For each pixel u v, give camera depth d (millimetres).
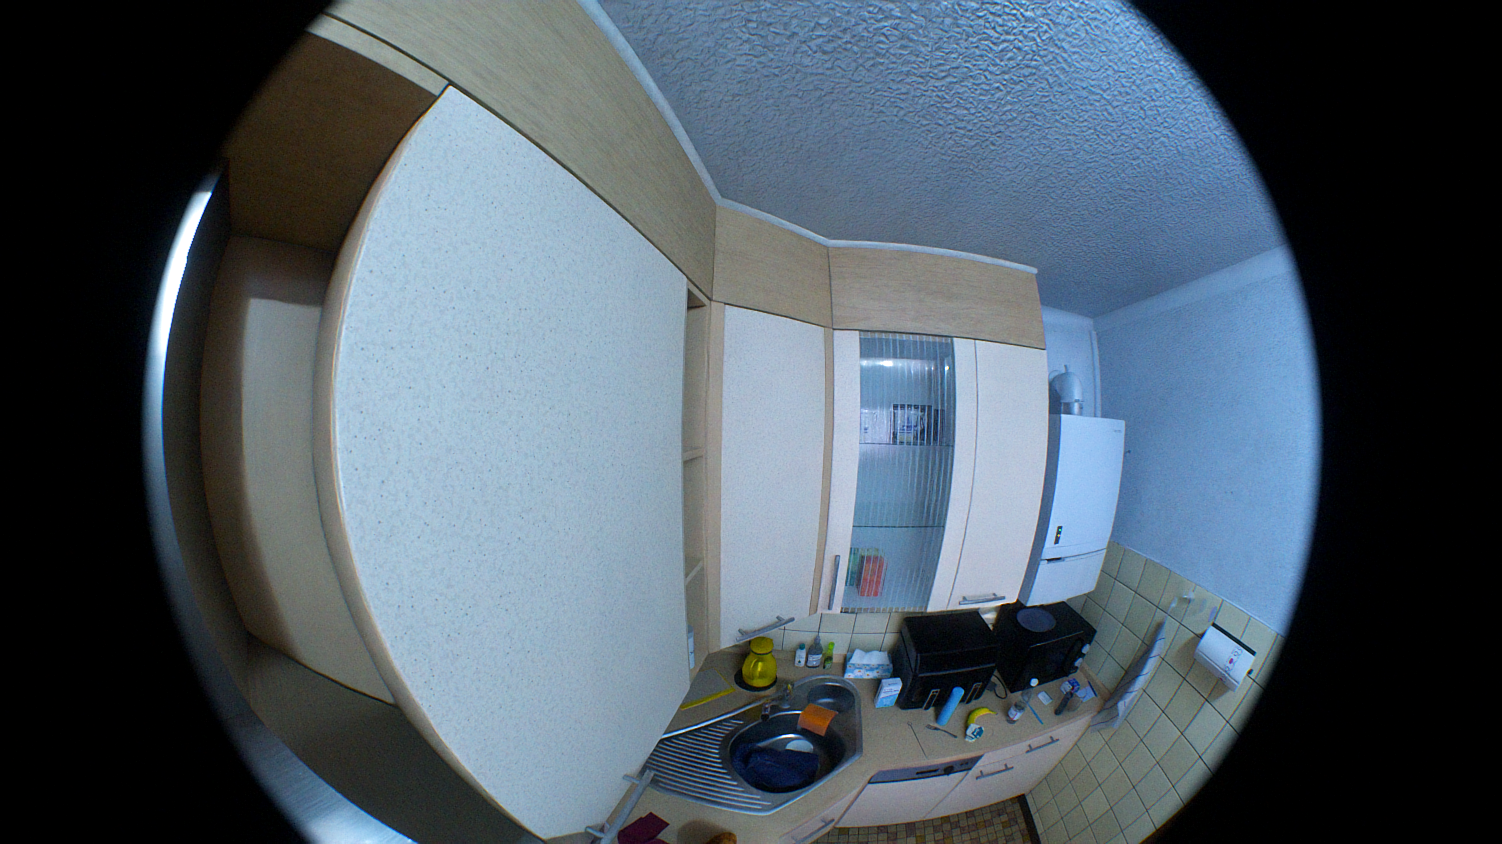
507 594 207
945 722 707
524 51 101
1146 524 500
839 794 528
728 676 1196
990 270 740
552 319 261
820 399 879
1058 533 724
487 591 187
